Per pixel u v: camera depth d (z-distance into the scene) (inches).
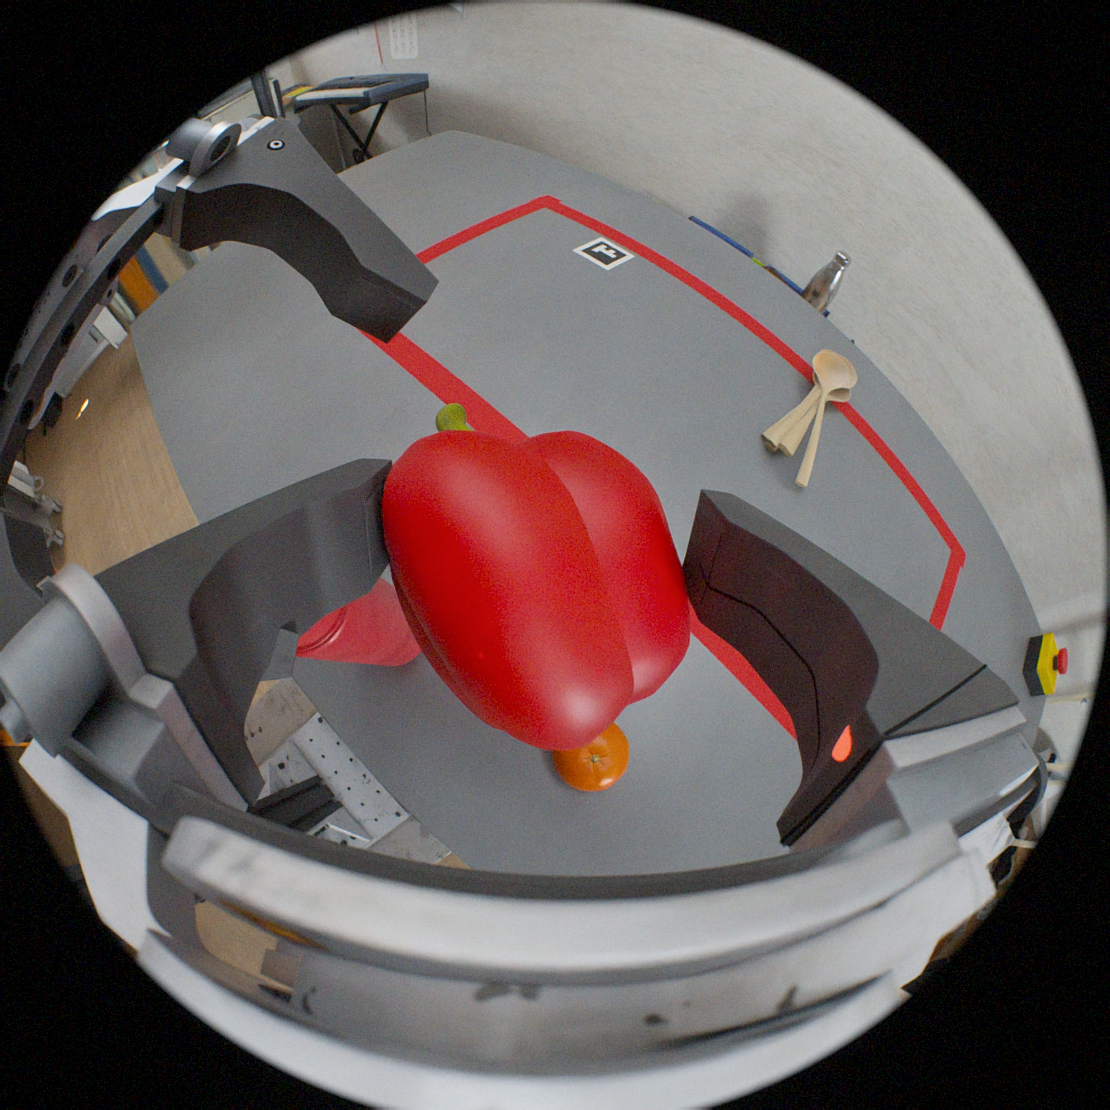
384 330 4.16
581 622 3.53
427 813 11.04
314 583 3.18
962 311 19.73
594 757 10.34
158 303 15.99
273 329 15.06
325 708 11.61
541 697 3.54
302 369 14.48
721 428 14.59
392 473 3.54
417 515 3.25
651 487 4.15
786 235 29.77
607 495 3.69
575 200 18.18
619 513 3.70
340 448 13.66
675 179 32.83
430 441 3.50
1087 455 13.38
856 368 16.30
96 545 41.82
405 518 3.30
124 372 50.01
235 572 2.32
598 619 3.63
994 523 29.54
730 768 11.73
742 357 15.61
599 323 15.52
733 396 15.02
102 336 48.78
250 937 30.66
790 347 16.10
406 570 3.44
